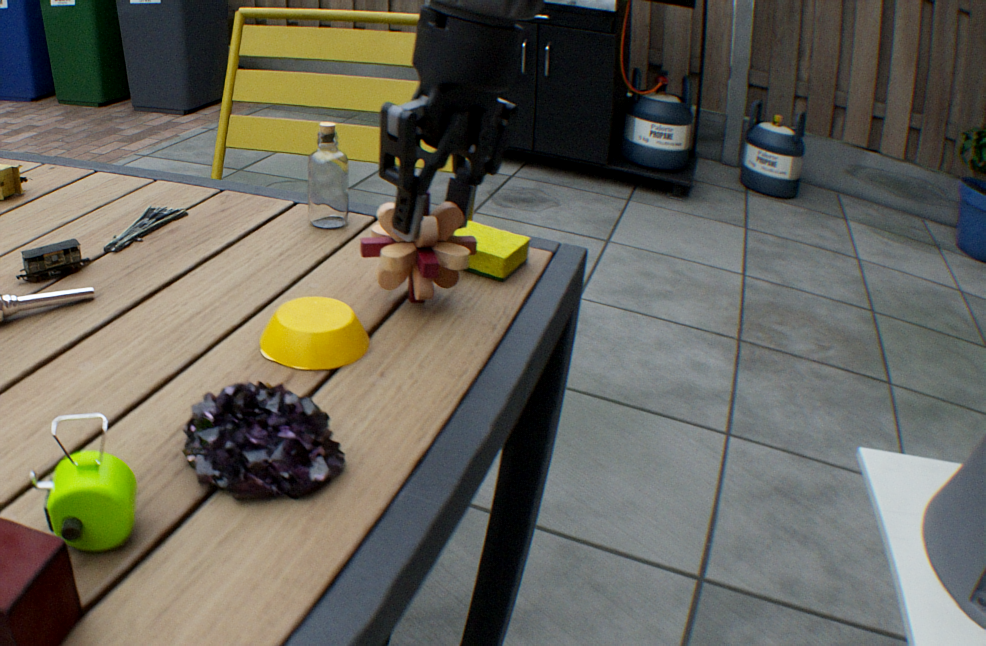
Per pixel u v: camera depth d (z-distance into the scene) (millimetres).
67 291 673
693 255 2400
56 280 731
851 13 2582
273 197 882
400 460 466
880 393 1590
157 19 4107
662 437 1584
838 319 1946
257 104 4454
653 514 1379
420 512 425
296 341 566
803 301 2064
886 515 544
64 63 4653
